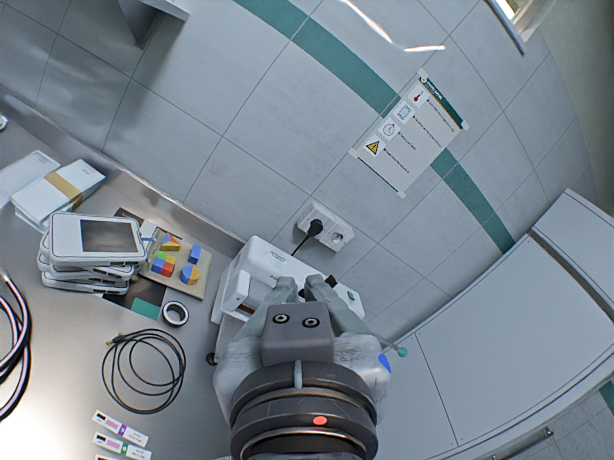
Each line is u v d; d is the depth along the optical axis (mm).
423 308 1078
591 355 439
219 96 618
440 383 845
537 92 600
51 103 571
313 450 72
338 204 791
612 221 533
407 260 921
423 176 751
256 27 536
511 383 624
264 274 625
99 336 408
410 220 831
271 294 221
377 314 1074
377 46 564
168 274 609
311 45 563
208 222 775
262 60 578
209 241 810
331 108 646
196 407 432
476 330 848
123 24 496
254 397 97
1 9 374
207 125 654
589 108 605
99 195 648
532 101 617
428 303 1063
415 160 723
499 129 671
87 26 480
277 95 625
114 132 641
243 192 759
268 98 628
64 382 303
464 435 642
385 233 854
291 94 625
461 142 695
